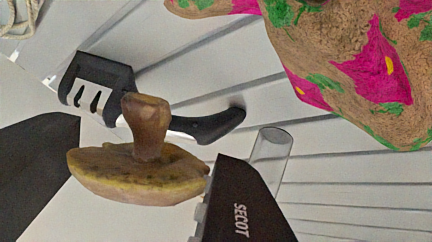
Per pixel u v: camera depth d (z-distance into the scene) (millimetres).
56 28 353
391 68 119
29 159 104
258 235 83
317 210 430
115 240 545
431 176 248
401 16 132
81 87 361
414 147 145
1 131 118
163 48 299
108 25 326
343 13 110
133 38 307
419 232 336
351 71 125
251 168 110
